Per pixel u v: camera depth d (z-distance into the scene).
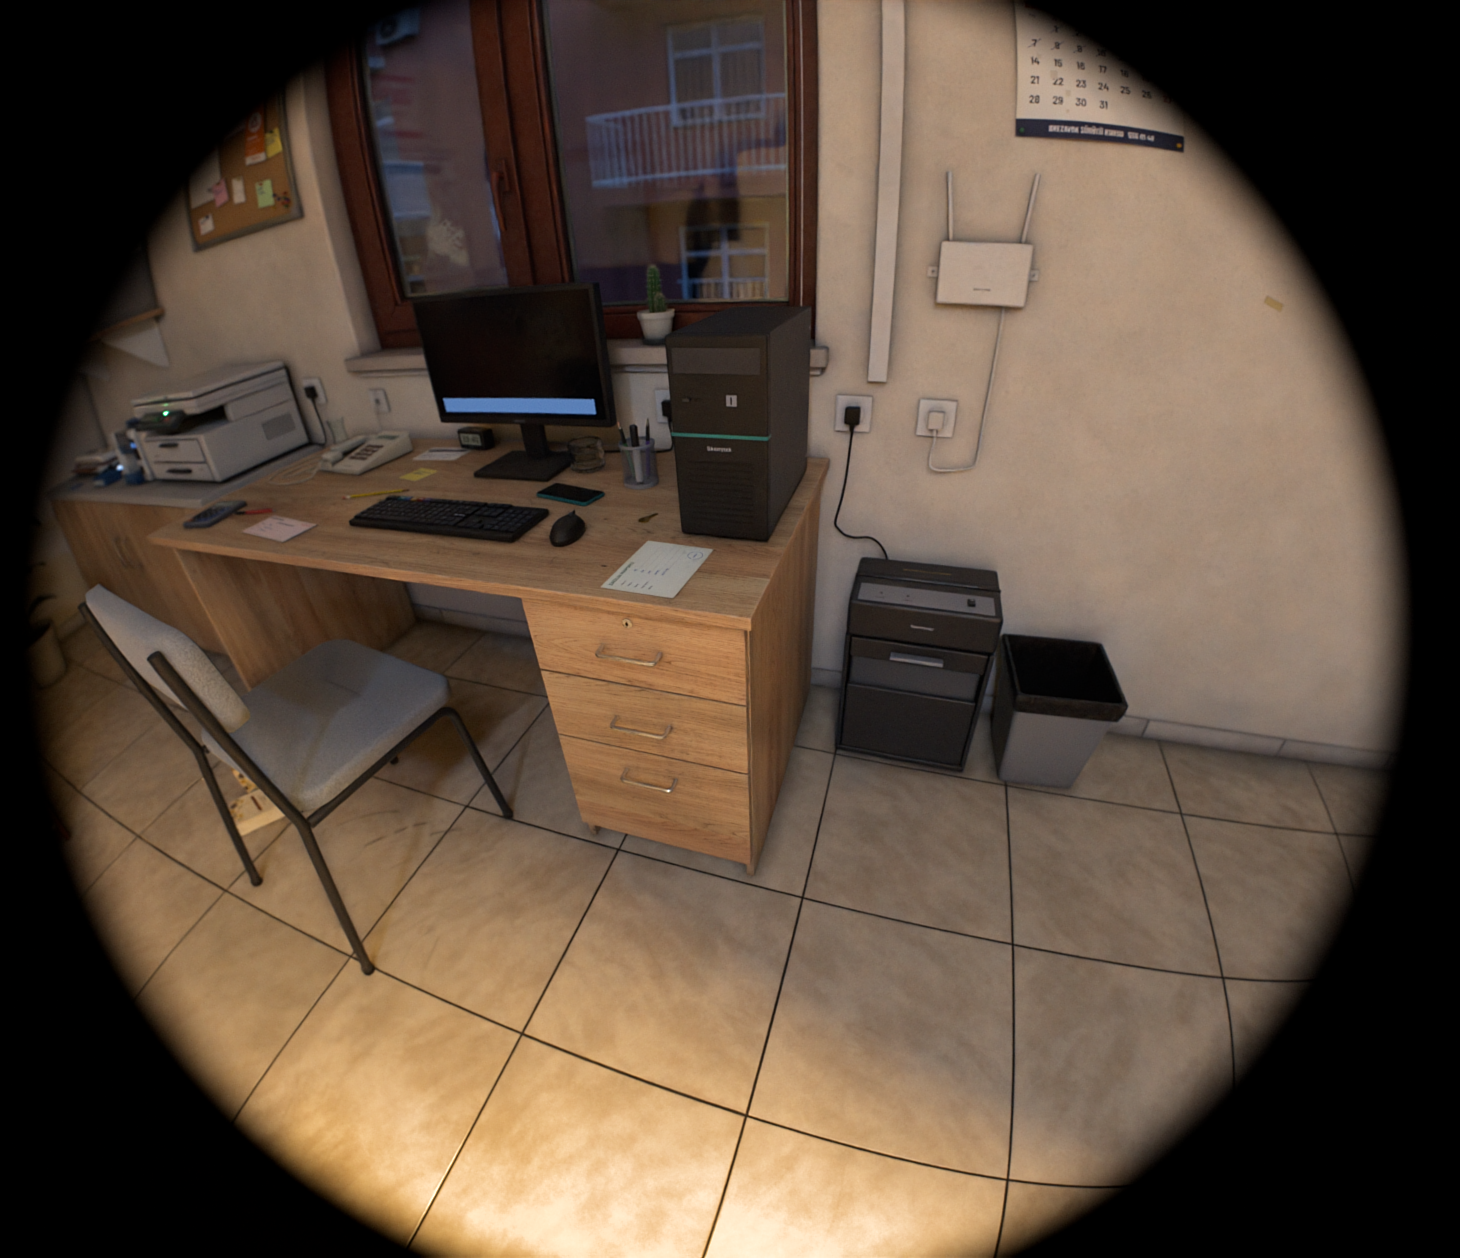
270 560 1.222
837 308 1.298
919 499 1.480
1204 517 1.278
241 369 1.774
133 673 1.015
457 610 2.252
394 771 1.675
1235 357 1.086
